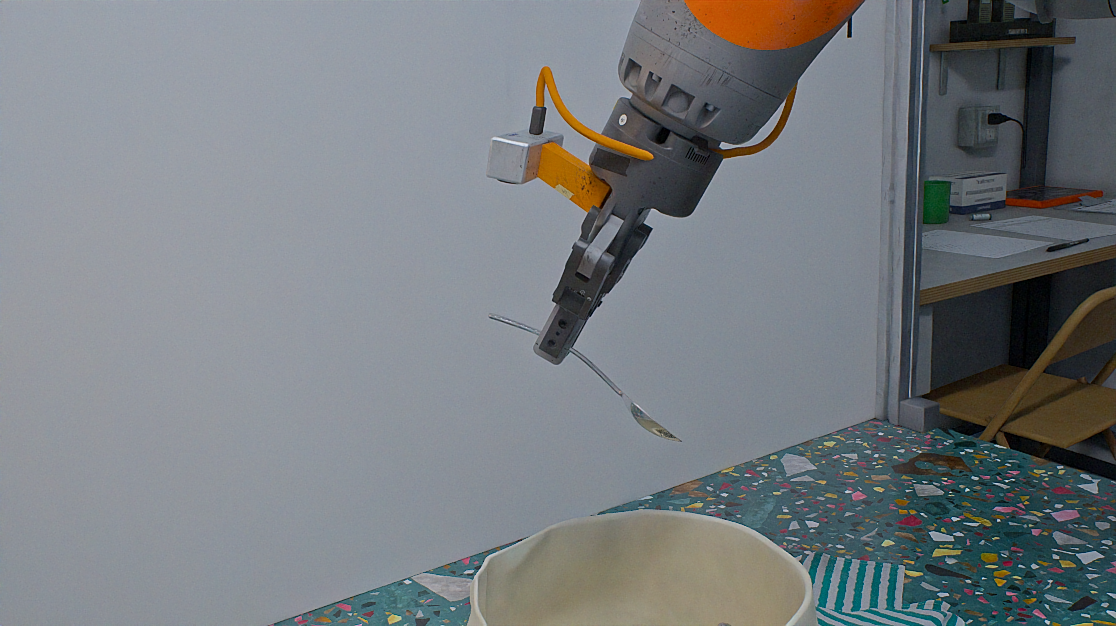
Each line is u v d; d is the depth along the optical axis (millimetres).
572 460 1130
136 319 845
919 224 1331
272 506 942
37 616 844
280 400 928
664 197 594
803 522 1113
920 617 877
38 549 835
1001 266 1889
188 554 906
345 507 984
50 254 801
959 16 2582
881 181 1333
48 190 792
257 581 947
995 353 2929
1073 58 2691
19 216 784
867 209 1328
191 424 887
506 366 1059
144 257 840
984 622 902
